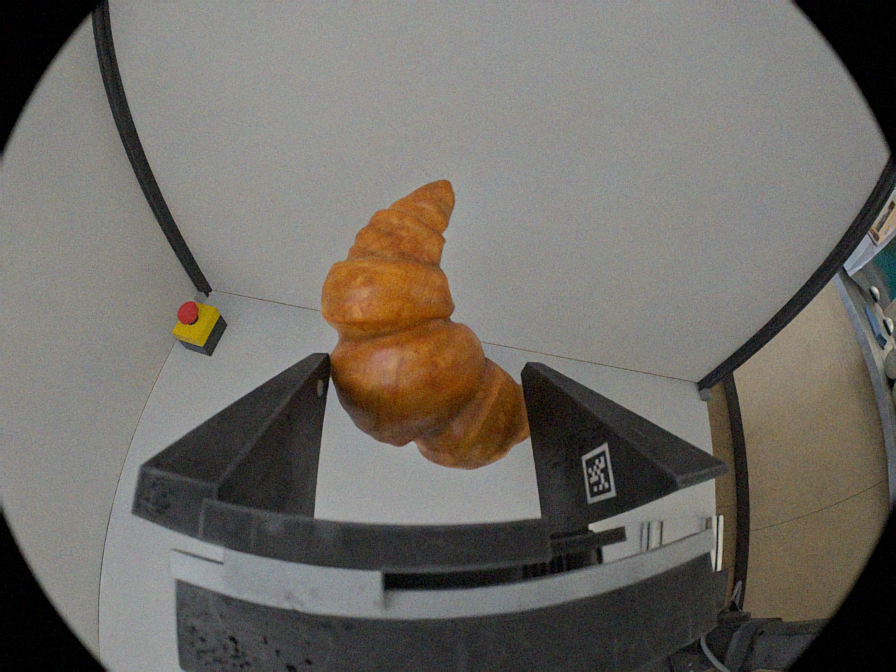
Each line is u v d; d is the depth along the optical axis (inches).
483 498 16.63
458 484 16.97
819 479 24.54
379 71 9.34
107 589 8.96
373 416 4.76
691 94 7.47
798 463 30.26
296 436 3.56
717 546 13.68
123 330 14.42
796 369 35.71
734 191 9.72
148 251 15.51
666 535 14.37
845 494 18.08
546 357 21.67
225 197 14.82
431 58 8.79
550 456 4.53
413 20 7.66
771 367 42.28
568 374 21.10
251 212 15.59
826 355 28.95
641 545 15.13
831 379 27.12
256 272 19.83
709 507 16.18
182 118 10.64
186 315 17.45
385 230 5.04
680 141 9.07
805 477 27.70
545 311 18.41
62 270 8.93
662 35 6.19
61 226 8.20
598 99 8.87
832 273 9.46
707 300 14.90
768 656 3.70
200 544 13.06
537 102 9.54
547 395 4.84
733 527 39.25
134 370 15.69
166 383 17.95
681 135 8.87
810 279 11.01
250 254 18.44
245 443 2.30
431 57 8.76
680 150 9.36
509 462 17.81
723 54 5.69
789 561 23.45
